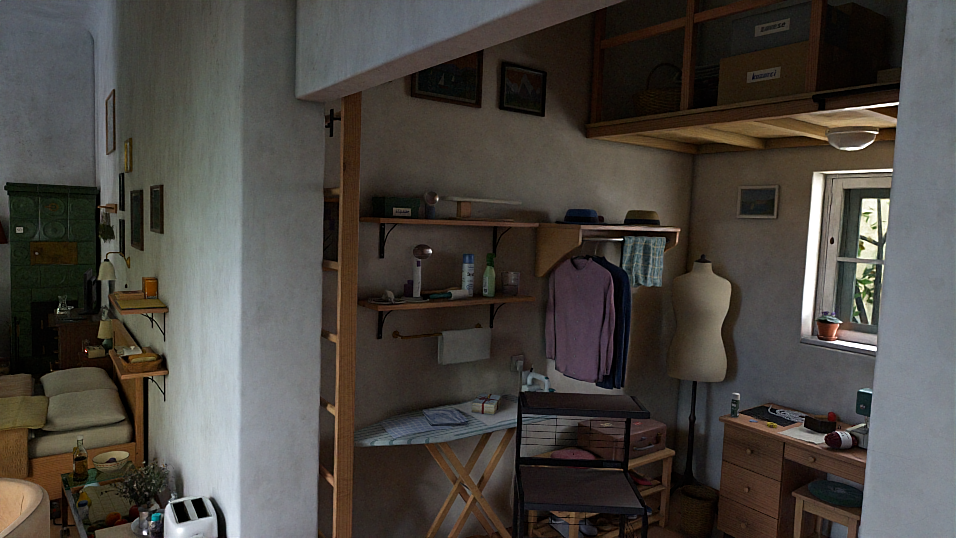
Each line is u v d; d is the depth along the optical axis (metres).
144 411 4.097
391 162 2.832
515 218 3.292
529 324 3.416
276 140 2.153
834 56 2.725
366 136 2.749
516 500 2.646
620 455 3.426
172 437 3.239
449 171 3.022
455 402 3.164
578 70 3.468
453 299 2.901
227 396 2.274
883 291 0.673
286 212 2.196
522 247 3.338
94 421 3.824
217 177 2.348
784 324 3.670
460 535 3.258
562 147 3.447
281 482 2.271
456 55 1.516
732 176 3.930
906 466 0.656
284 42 2.140
